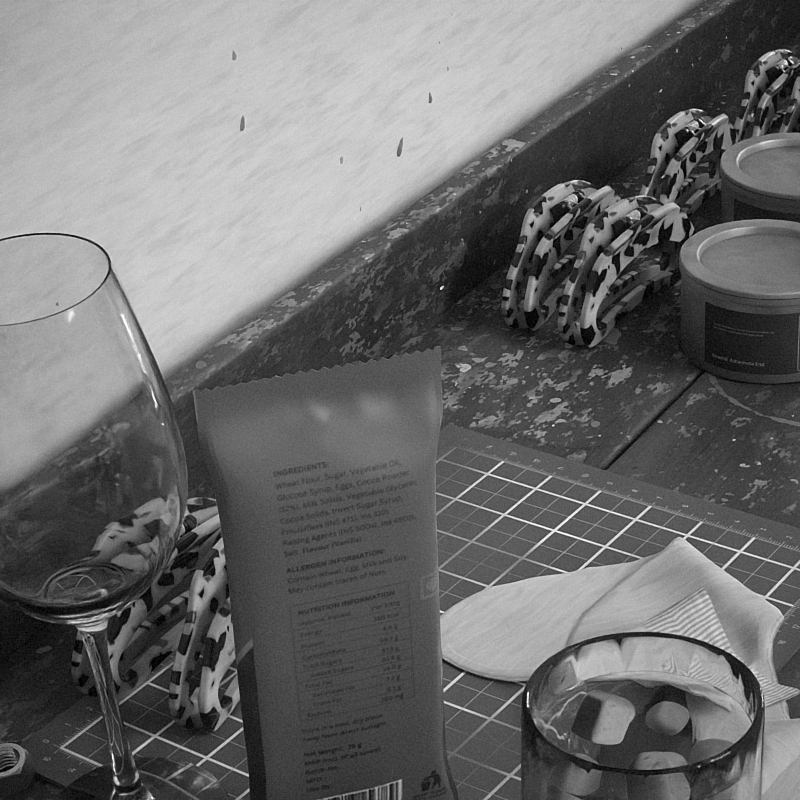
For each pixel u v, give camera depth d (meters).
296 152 1.090
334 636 0.728
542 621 0.919
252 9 1.032
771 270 1.100
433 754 0.766
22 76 0.905
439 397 0.711
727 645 0.880
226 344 1.024
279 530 0.704
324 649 0.729
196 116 1.013
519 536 0.980
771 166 1.212
